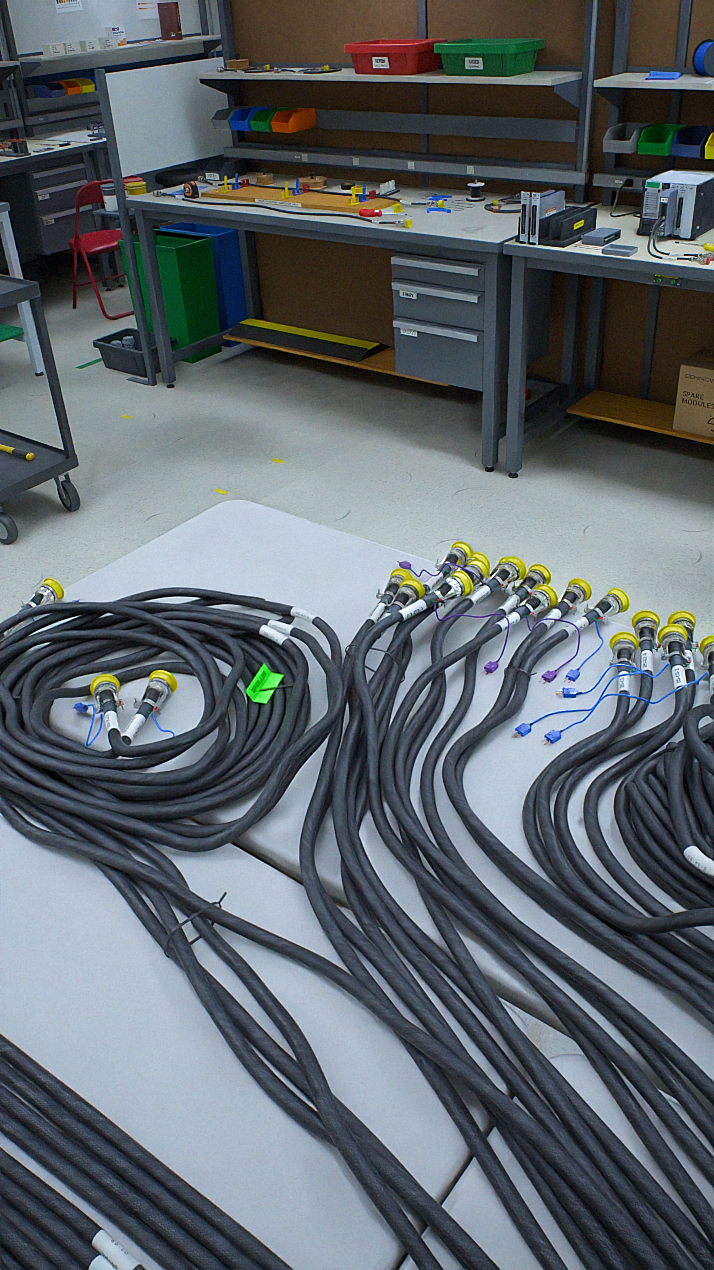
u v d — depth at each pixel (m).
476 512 3.685
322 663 1.560
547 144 3.907
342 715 1.513
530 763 1.452
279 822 1.377
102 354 5.196
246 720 1.517
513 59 3.596
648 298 3.959
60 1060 1.088
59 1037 1.112
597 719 1.526
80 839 1.344
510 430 3.794
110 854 1.292
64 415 3.673
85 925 1.243
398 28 4.052
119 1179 0.962
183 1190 0.950
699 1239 0.887
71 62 6.560
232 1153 0.993
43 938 1.229
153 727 1.564
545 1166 0.936
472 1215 0.932
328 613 1.812
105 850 1.300
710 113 3.489
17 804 1.412
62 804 1.356
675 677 1.519
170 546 2.052
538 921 1.215
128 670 1.665
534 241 3.355
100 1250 0.911
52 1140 0.998
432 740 1.505
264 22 4.426
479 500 3.764
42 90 6.286
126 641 1.726
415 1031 1.052
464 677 1.632
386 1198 0.910
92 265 6.510
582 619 1.704
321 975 1.165
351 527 3.636
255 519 2.132
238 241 5.202
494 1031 1.093
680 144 3.345
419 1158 0.980
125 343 5.248
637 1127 0.981
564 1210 0.915
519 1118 0.956
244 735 1.487
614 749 1.446
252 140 4.786
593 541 3.464
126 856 1.289
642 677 1.564
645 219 3.366
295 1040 1.060
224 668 1.686
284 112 4.379
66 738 1.436
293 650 1.656
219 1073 1.067
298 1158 0.986
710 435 3.759
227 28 4.501
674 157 3.634
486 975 1.165
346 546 2.015
